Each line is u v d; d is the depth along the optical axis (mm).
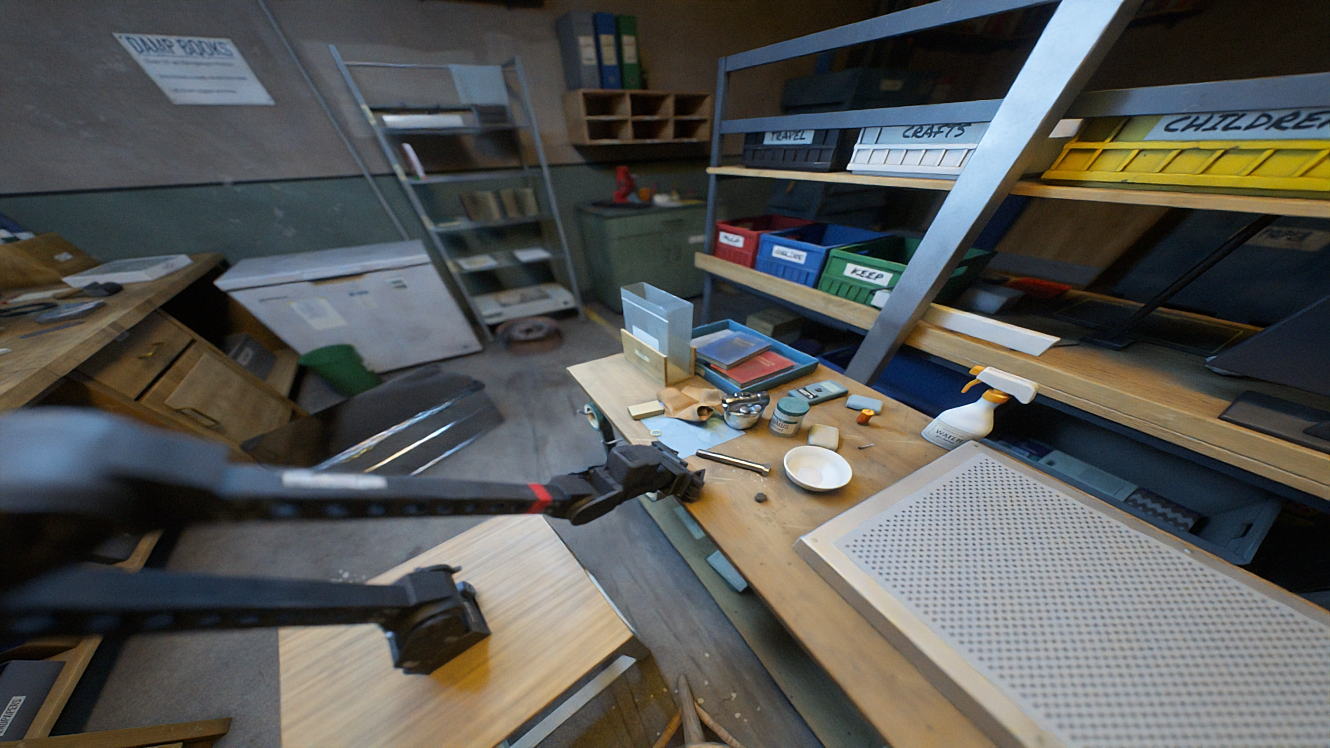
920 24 695
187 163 1675
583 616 537
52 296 1304
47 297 1337
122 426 190
